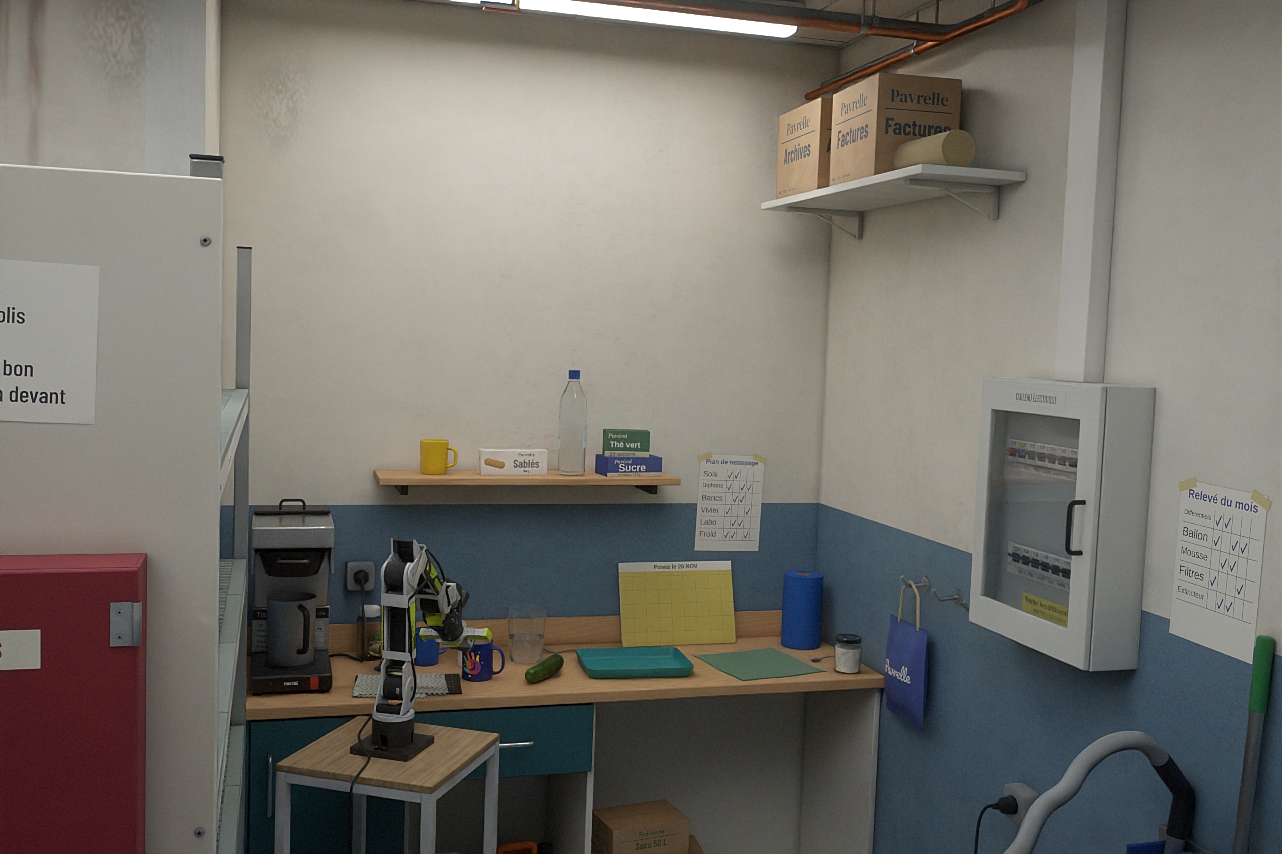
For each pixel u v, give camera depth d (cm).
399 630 280.0
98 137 257.1
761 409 379.3
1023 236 283.1
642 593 369.8
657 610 370.0
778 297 377.9
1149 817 240.0
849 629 365.6
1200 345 228.5
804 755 390.4
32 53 252.4
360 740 273.5
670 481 351.7
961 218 308.9
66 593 108.8
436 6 342.3
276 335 337.4
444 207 347.3
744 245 373.5
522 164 352.5
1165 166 238.2
